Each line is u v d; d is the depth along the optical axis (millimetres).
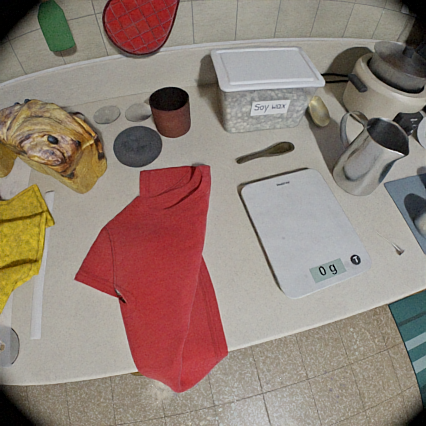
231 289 387
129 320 348
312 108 593
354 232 419
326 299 383
